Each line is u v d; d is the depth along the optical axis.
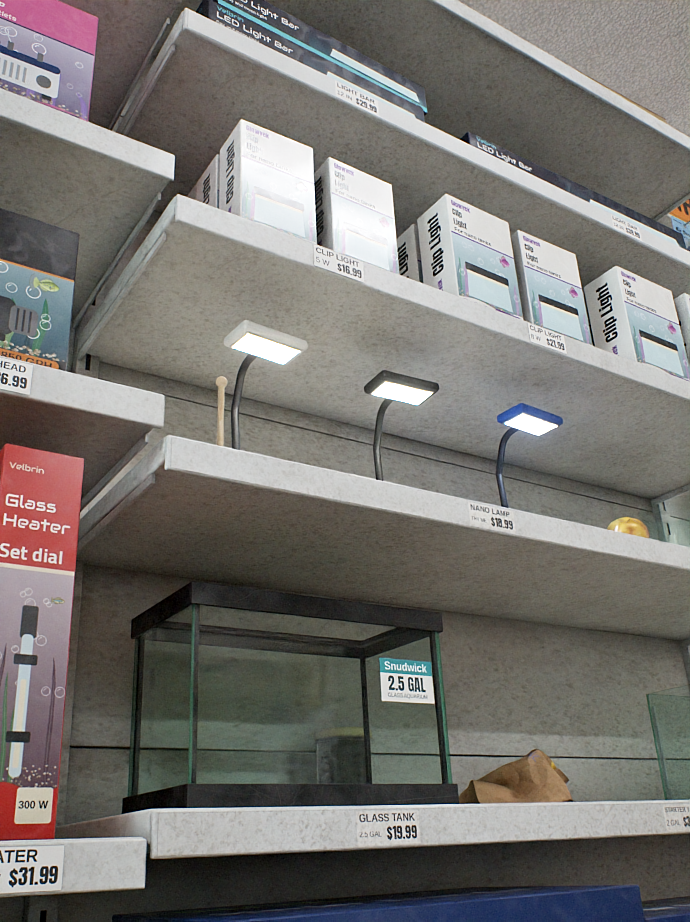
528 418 1.227
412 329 1.146
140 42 1.106
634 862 1.377
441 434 1.436
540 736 1.367
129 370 1.206
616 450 1.528
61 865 0.629
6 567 0.710
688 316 1.485
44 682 0.693
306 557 1.082
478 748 1.293
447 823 0.821
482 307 1.144
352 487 0.910
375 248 1.114
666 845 1.429
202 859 1.014
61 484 0.762
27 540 0.728
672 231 1.642
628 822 0.947
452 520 0.971
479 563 1.139
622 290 1.403
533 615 1.404
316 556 1.080
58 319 0.825
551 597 1.310
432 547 1.070
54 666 0.702
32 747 0.671
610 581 1.247
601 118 1.622
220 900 1.008
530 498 1.562
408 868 1.156
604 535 1.107
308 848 0.737
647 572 1.215
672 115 3.056
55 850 0.631
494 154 1.413
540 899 0.794
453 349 1.197
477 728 1.305
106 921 0.935
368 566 1.127
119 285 1.045
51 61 0.931
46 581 0.724
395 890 1.134
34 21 0.939
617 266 1.422
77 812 0.960
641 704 1.521
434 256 1.225
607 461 1.570
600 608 1.385
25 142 0.888
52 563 0.732
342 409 1.340
